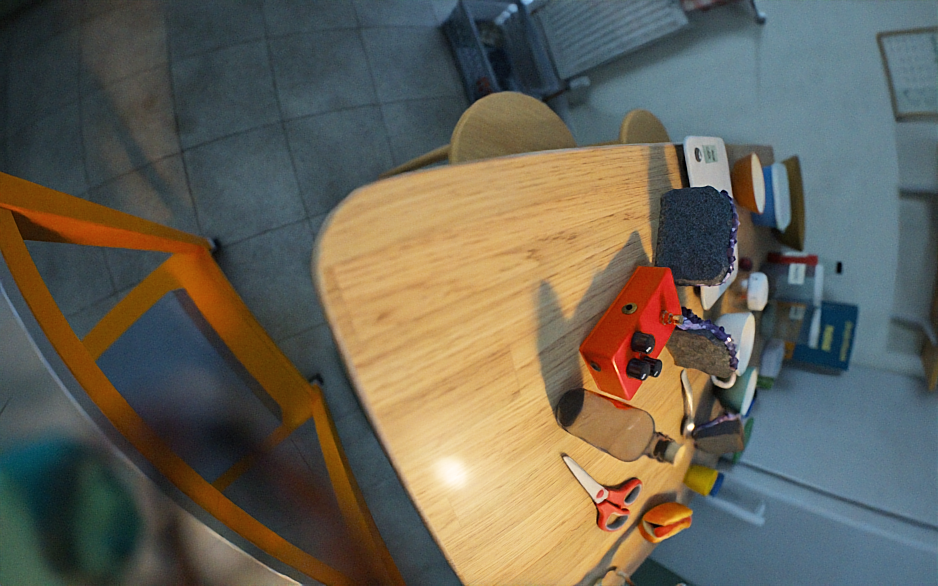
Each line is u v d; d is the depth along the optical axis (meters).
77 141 0.497
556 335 0.240
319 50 0.854
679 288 0.343
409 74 1.026
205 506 0.153
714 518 0.611
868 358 0.581
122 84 0.541
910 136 0.312
